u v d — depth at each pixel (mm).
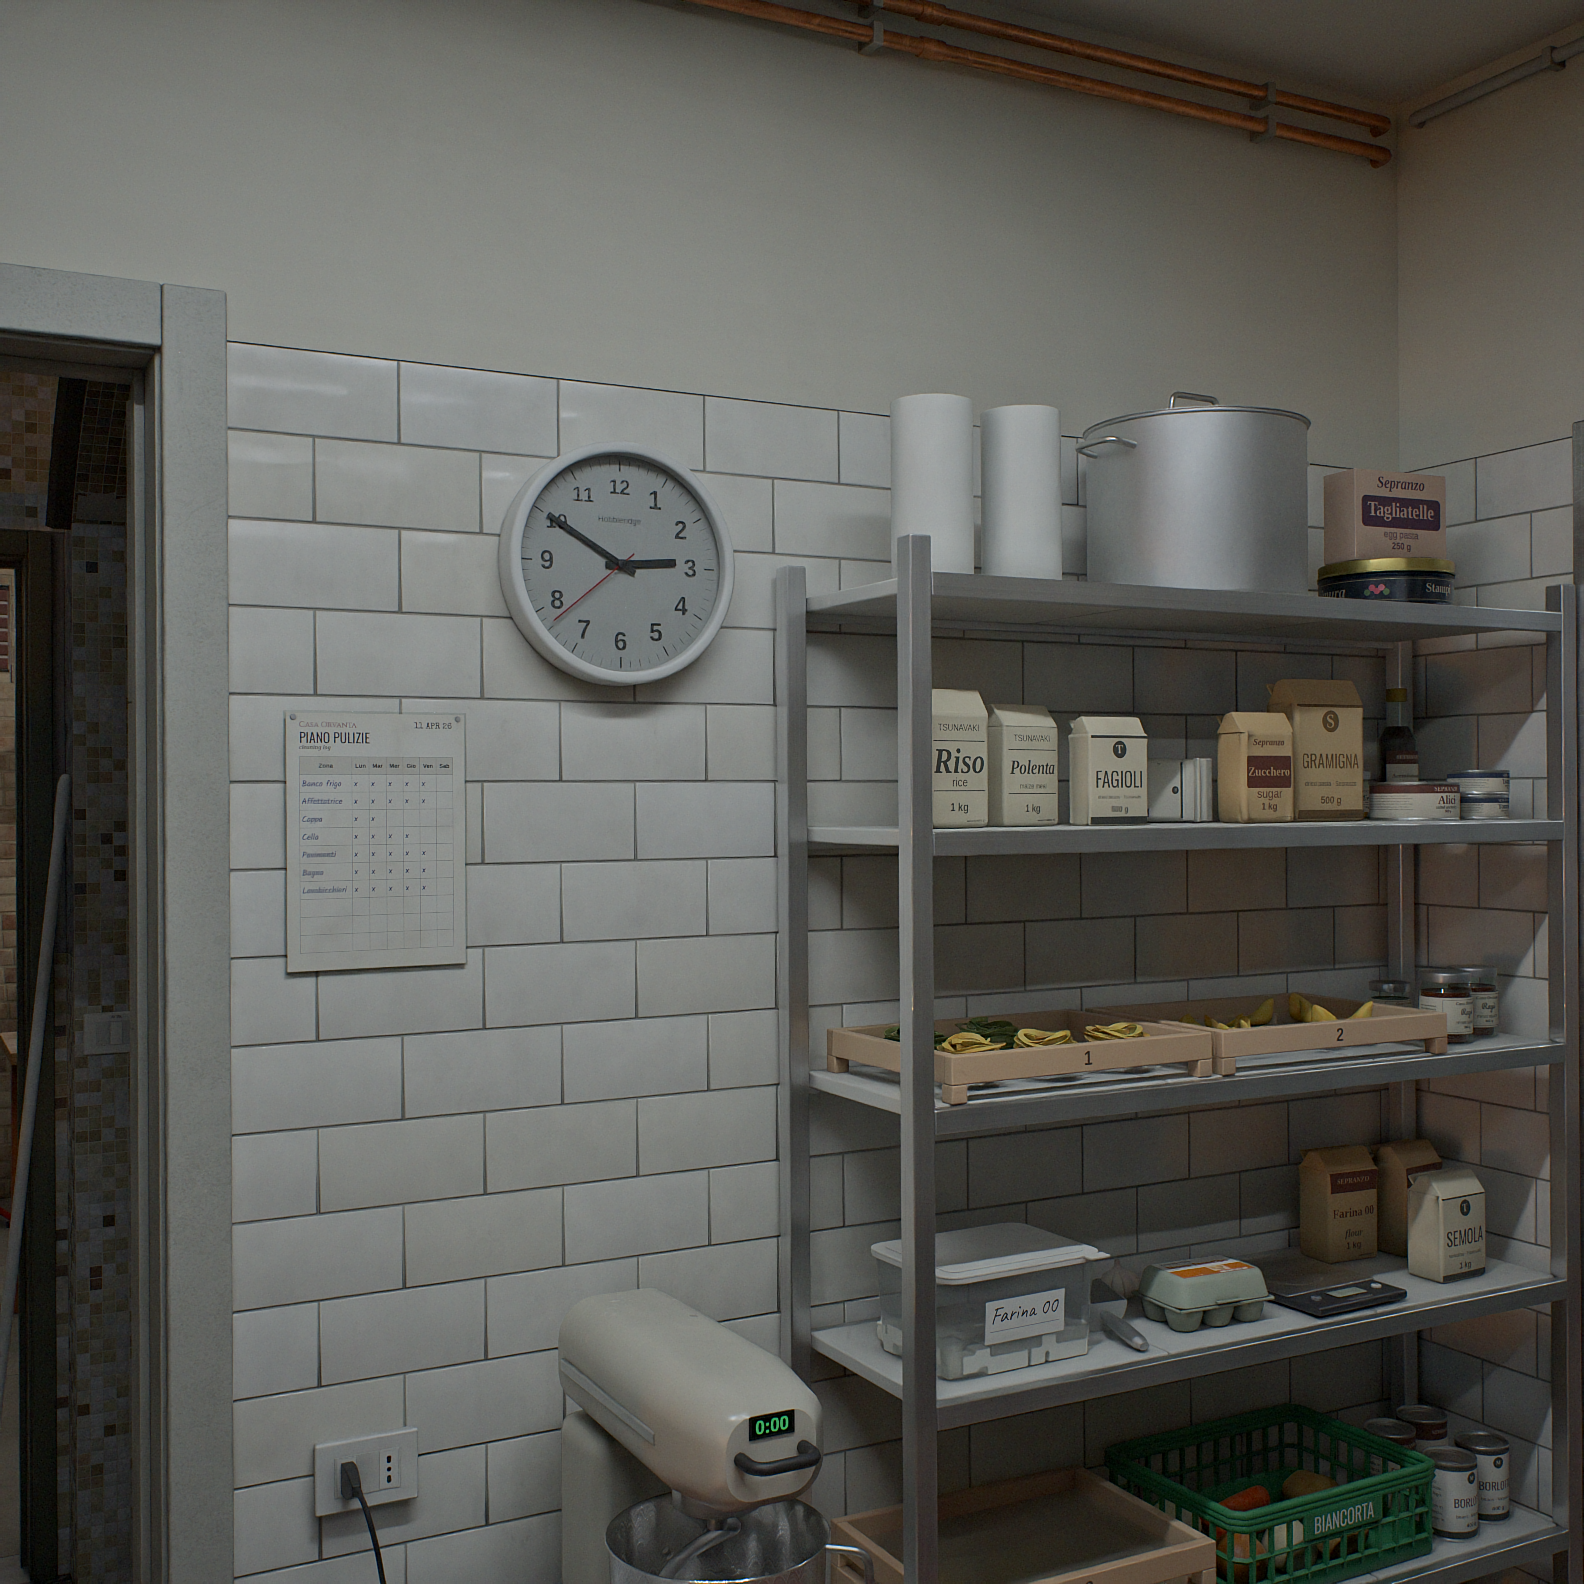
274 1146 1976
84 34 1887
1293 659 2709
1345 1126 2756
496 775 2101
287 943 1978
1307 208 2727
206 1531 1924
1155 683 2580
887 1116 2358
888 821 2361
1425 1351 2780
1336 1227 2569
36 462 3522
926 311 2394
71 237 1880
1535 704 2591
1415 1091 2796
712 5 2206
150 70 1919
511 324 2113
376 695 2035
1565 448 2543
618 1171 2174
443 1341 2068
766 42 2279
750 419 2265
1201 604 2175
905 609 1982
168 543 1910
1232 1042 2216
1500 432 2643
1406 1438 2557
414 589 2055
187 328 1920
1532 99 2590
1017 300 2465
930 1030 1984
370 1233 2027
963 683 2420
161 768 1919
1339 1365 2748
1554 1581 2510
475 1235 2087
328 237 2009
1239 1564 2285
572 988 2146
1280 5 2459
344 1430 2012
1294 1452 2702
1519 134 2610
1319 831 2267
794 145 2298
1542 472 2578
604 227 2170
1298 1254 2626
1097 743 2188
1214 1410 2627
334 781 2004
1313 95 2734
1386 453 2805
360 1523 2020
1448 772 2530
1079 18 2496
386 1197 2037
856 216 2342
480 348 2094
